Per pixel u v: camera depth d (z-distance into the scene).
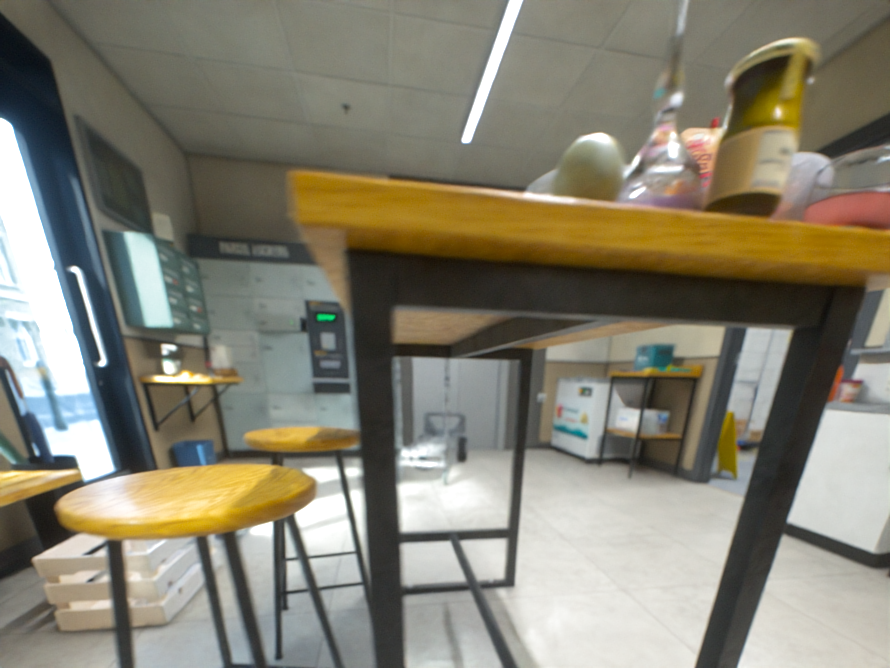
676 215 0.335
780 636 1.449
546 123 3.090
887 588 1.812
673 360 3.831
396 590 0.475
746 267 0.377
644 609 1.601
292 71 2.614
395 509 0.439
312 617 1.498
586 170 0.336
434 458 4.477
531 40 2.333
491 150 3.473
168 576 1.441
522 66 2.532
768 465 0.519
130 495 0.574
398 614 0.488
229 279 3.621
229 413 4.016
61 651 1.287
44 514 1.737
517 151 3.480
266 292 3.704
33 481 1.445
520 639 1.399
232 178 3.733
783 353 5.297
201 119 3.138
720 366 3.289
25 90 1.990
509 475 3.769
